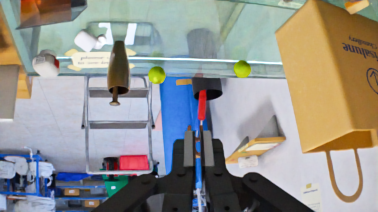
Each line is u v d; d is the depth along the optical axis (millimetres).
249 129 1910
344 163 1084
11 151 4777
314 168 1270
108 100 3276
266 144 1495
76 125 3878
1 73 710
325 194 1183
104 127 2210
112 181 5643
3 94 691
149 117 2255
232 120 2172
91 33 600
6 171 4671
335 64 519
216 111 2487
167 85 2525
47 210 4679
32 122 3634
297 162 1400
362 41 592
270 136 1554
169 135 2384
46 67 620
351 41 572
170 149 2344
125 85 609
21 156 4665
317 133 550
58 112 3428
